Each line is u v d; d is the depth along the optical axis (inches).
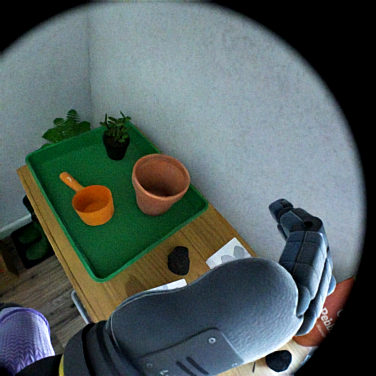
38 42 21.15
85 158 21.45
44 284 42.84
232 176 17.20
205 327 2.83
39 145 34.27
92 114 36.40
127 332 3.17
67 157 21.13
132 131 23.31
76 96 31.38
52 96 28.75
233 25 10.54
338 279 12.52
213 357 2.90
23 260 43.75
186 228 19.16
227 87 13.48
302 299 2.85
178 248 16.41
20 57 21.26
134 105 24.13
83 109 34.29
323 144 10.14
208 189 20.56
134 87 22.31
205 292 2.98
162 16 14.17
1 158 31.04
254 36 10.00
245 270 2.87
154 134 23.71
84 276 15.42
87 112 35.34
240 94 12.97
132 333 3.12
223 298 2.81
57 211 17.00
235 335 2.80
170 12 13.38
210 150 17.85
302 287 2.97
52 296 41.89
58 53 24.10
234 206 18.68
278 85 10.64
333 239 11.95
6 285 40.48
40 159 19.62
